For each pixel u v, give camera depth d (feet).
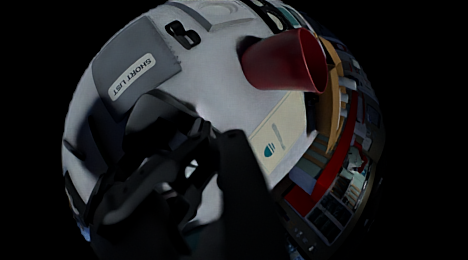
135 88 0.242
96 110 0.191
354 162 5.113
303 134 0.849
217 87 0.396
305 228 5.879
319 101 0.661
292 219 7.119
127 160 0.245
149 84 0.261
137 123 0.185
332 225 4.162
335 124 0.559
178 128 0.289
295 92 0.571
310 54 0.208
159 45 0.193
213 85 0.386
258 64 0.293
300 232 5.909
